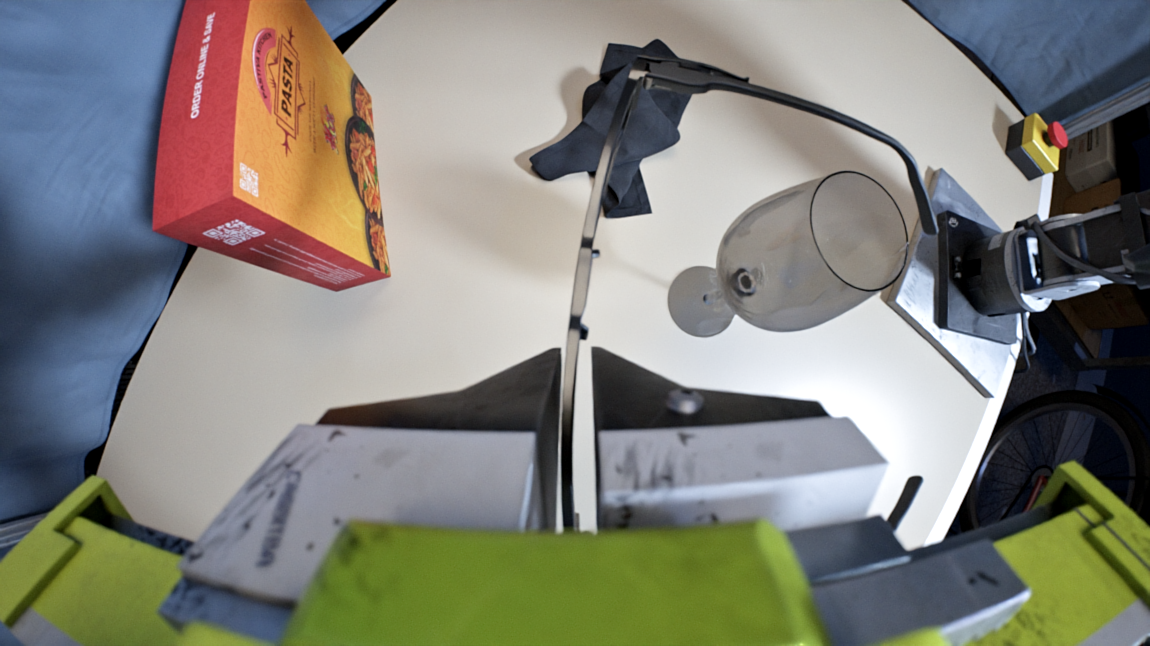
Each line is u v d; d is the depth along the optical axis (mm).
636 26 416
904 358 391
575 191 391
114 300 289
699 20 422
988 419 393
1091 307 881
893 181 414
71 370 274
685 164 400
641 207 391
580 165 378
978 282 351
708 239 392
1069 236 240
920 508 375
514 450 51
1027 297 304
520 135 395
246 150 175
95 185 234
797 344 386
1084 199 902
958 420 388
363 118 361
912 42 444
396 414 62
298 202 226
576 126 398
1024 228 289
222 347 357
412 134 390
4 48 103
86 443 306
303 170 236
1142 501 494
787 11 433
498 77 401
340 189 291
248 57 177
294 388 358
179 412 346
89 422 307
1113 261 199
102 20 161
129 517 51
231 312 362
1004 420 1074
